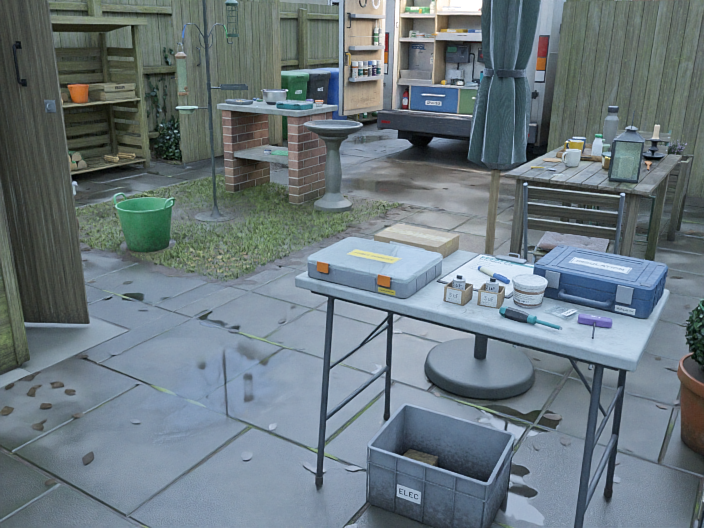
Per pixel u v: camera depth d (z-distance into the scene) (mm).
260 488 2221
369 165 7503
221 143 7588
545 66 6823
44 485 2218
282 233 4969
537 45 6671
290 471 2309
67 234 3205
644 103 6053
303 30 9929
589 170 3632
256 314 3565
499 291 1846
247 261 4320
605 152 3738
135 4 7492
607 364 1570
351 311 3621
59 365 2998
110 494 2178
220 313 3570
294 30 9972
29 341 3211
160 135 7622
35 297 3322
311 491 2211
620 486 2257
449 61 7717
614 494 2218
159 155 7871
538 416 2668
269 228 5083
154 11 7675
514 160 2594
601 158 3858
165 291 3853
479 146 2622
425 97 7725
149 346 3189
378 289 1882
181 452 2399
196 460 2356
